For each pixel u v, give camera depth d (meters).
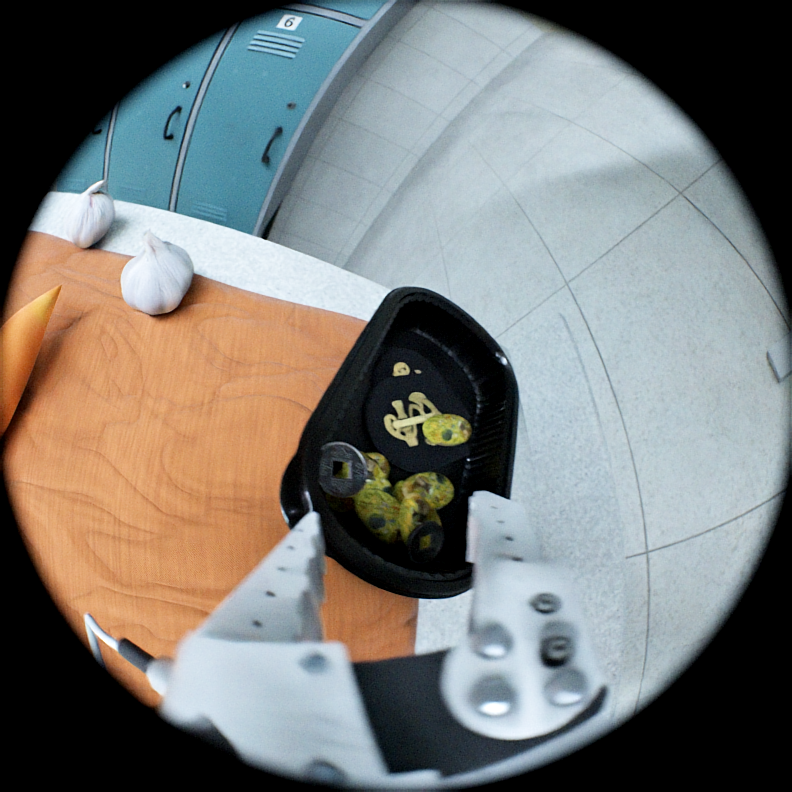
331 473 0.144
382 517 0.166
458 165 0.668
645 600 0.150
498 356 0.273
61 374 0.101
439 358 0.280
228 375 0.170
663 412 0.196
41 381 0.090
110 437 0.113
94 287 0.129
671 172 0.182
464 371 0.292
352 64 0.467
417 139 0.907
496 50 0.526
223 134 0.492
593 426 0.242
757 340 0.114
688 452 0.165
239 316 0.189
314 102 0.468
